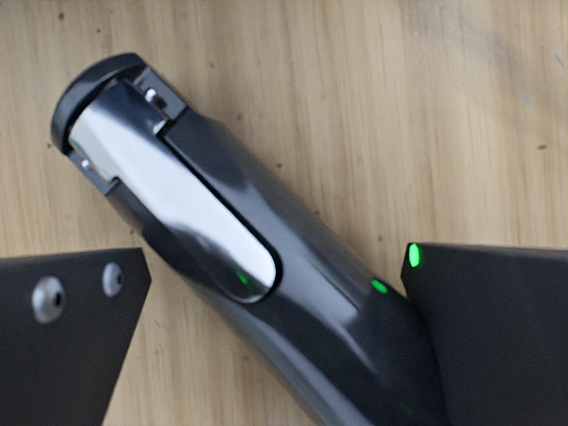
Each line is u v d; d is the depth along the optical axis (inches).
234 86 4.41
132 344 4.64
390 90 4.29
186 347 4.59
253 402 4.56
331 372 3.02
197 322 4.57
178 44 4.44
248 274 2.92
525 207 4.24
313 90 4.35
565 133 4.18
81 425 2.56
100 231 4.60
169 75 4.46
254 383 4.55
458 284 2.70
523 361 1.98
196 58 4.43
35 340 2.10
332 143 4.36
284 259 3.11
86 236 4.62
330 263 3.21
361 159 4.35
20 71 4.58
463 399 2.65
